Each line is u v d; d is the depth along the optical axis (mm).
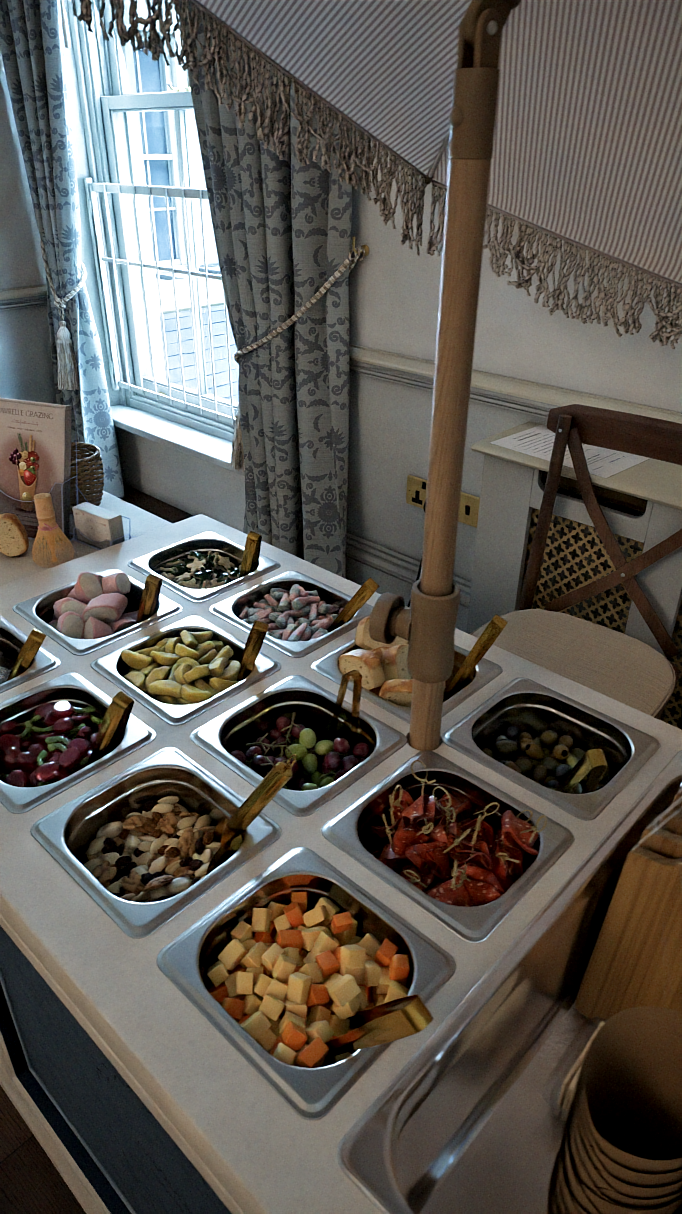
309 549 2496
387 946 619
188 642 964
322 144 1205
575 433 1592
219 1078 526
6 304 3084
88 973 592
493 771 786
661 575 1608
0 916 702
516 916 638
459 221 571
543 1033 703
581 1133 441
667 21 841
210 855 722
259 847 697
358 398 2307
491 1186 601
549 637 1580
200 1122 502
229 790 759
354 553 2522
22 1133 1234
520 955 605
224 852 701
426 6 967
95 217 3036
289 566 1168
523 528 1800
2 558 1224
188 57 1103
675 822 696
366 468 2387
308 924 650
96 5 2759
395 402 2217
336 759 820
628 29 873
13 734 883
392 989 589
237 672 932
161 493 3415
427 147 1216
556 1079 671
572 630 1604
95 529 1242
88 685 903
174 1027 556
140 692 889
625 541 1656
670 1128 465
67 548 1199
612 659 1513
